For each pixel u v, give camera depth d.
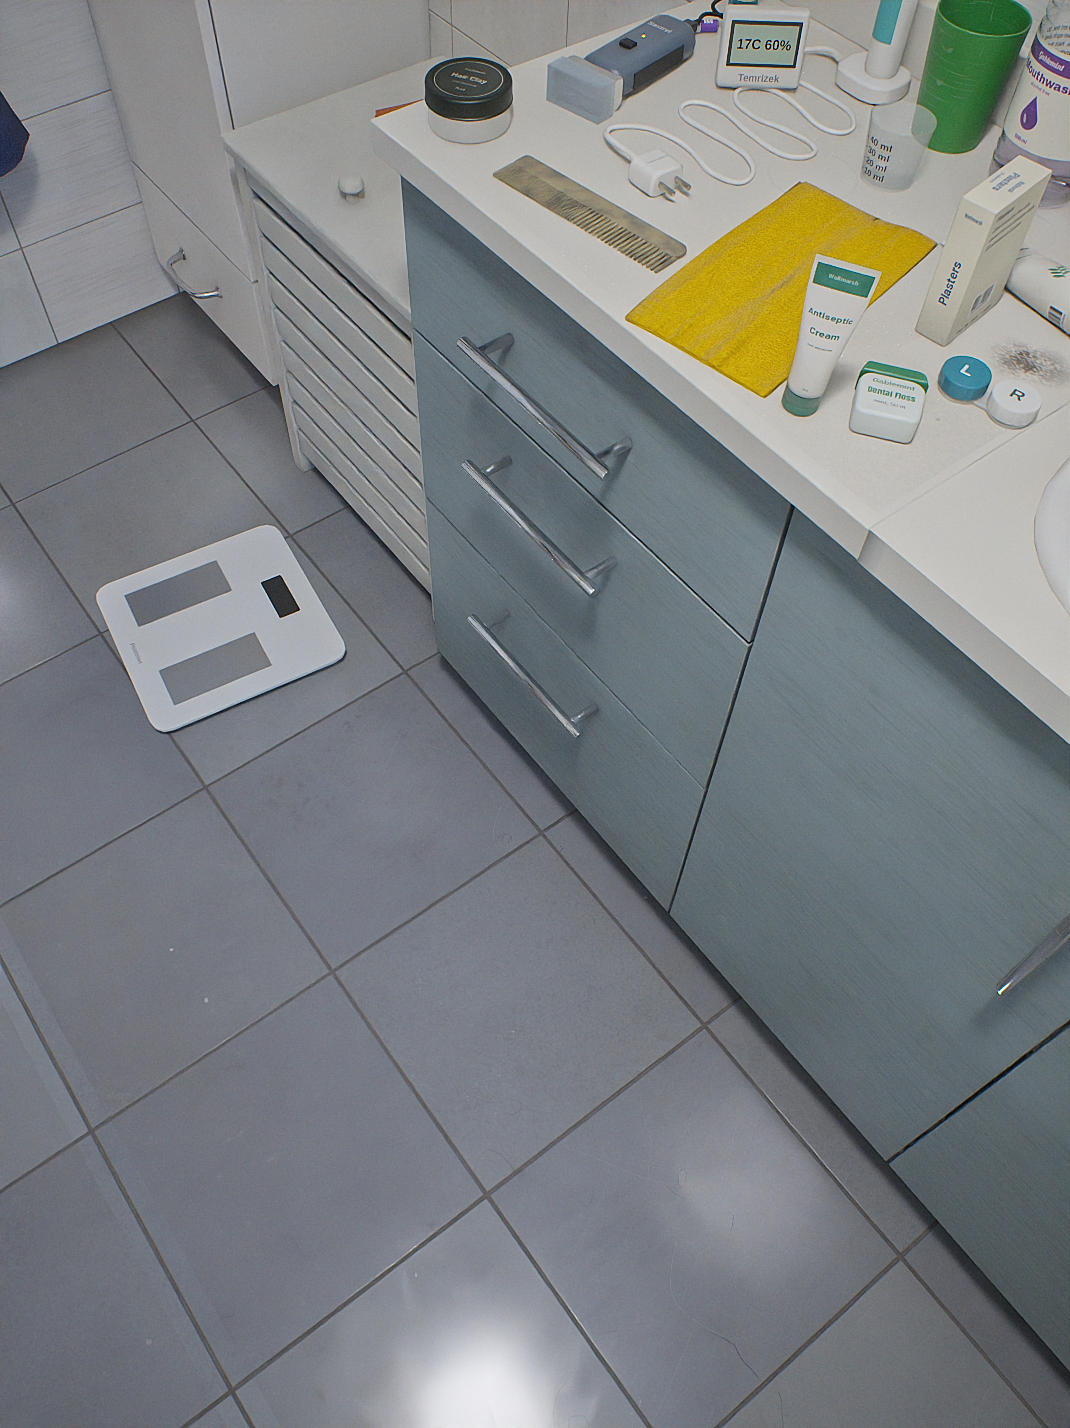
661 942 1.470
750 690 0.964
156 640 1.692
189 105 1.557
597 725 1.268
